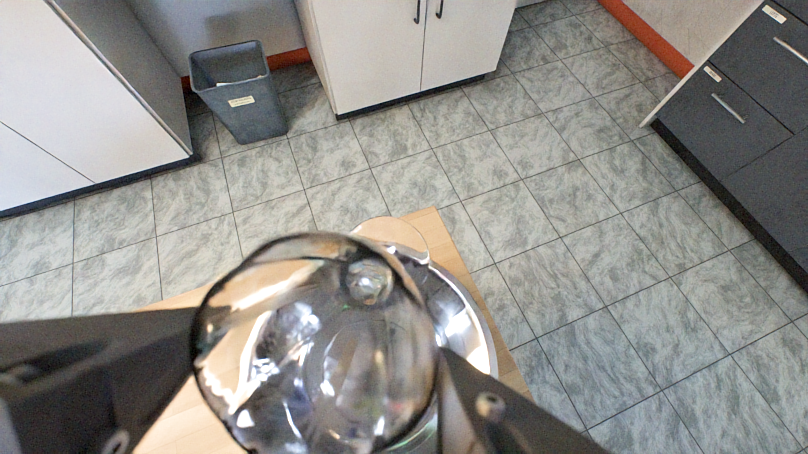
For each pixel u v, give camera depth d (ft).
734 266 4.534
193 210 4.787
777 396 3.845
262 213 4.782
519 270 4.464
